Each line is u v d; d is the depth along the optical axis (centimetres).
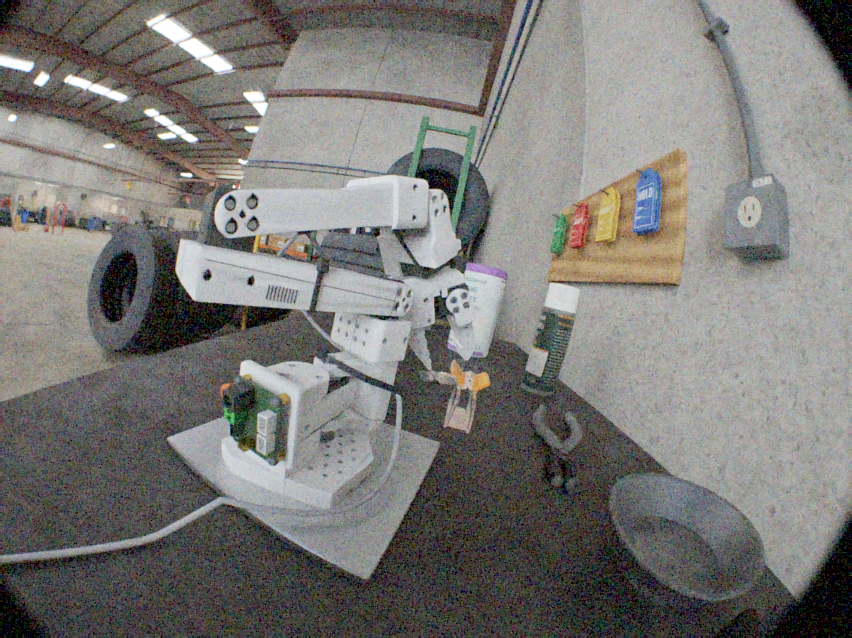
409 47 626.9
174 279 175.7
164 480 12.3
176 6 390.4
